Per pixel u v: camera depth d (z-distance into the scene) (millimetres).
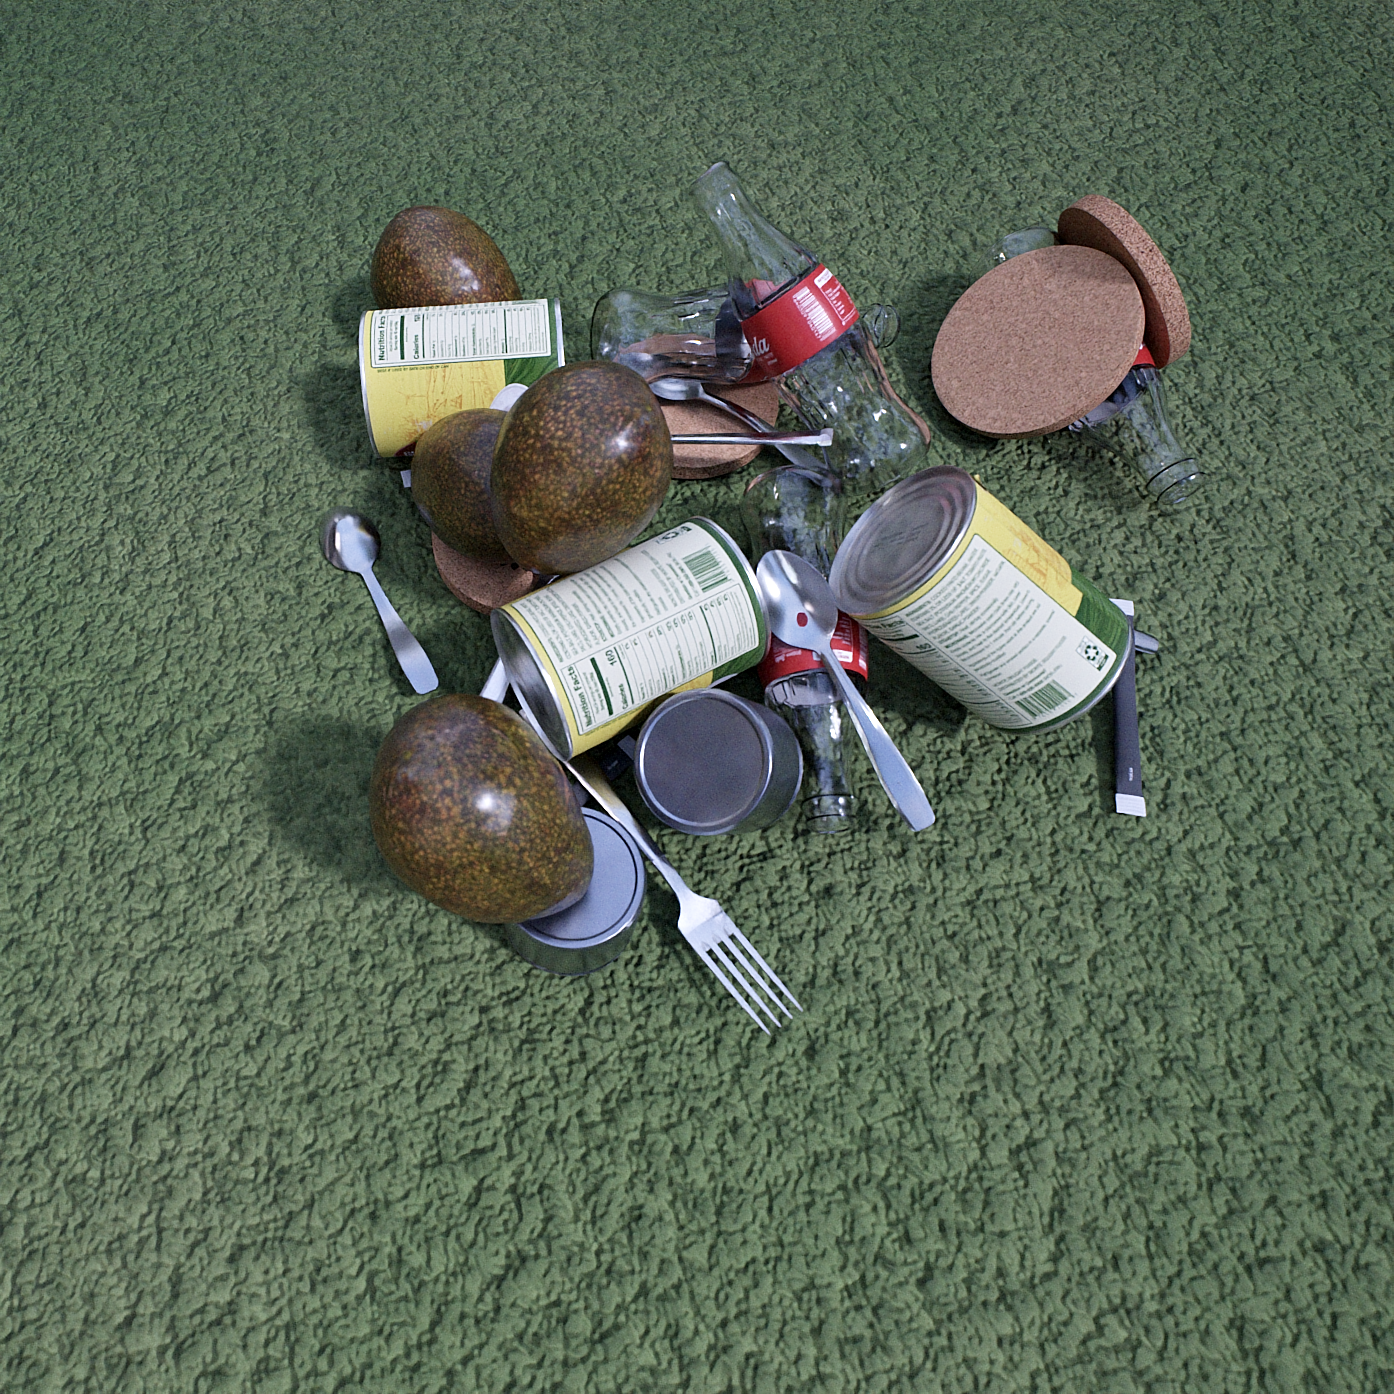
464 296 529
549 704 426
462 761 323
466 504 448
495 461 398
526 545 404
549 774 338
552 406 375
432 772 321
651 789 410
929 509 409
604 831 398
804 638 433
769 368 488
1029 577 390
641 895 384
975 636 395
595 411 369
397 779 325
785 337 470
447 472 451
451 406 495
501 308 496
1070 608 398
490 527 449
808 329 465
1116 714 456
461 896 334
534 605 415
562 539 391
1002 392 522
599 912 383
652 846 427
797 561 435
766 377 533
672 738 407
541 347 485
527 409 383
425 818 320
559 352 485
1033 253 521
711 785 397
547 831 331
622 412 369
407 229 527
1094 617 403
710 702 401
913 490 427
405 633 492
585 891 366
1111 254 501
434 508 463
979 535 381
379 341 490
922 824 421
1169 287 481
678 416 543
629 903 384
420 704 347
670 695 424
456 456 449
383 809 329
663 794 407
